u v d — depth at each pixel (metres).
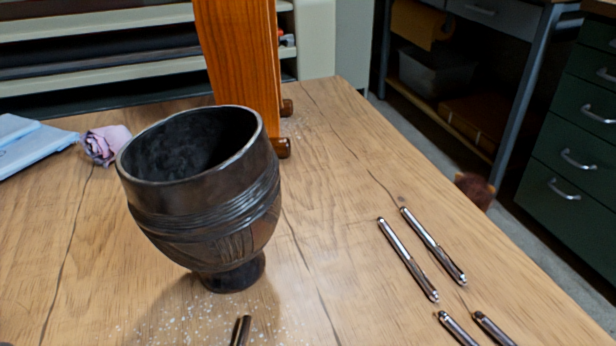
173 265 0.391
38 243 0.424
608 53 1.154
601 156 1.239
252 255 0.313
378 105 2.614
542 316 0.330
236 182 0.258
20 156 0.527
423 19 1.988
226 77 0.490
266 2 0.424
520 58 2.338
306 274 0.375
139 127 0.634
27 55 0.744
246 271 0.357
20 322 0.344
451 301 0.345
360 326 0.328
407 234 0.414
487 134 1.772
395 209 0.447
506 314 0.332
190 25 0.816
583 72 1.239
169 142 0.336
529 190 1.559
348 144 0.567
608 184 1.235
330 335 0.323
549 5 1.284
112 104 0.805
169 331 0.331
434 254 0.390
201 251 0.277
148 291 0.366
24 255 0.410
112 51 0.785
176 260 0.296
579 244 1.386
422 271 0.357
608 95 1.177
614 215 1.237
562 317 0.328
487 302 0.343
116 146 0.523
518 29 1.424
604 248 1.295
